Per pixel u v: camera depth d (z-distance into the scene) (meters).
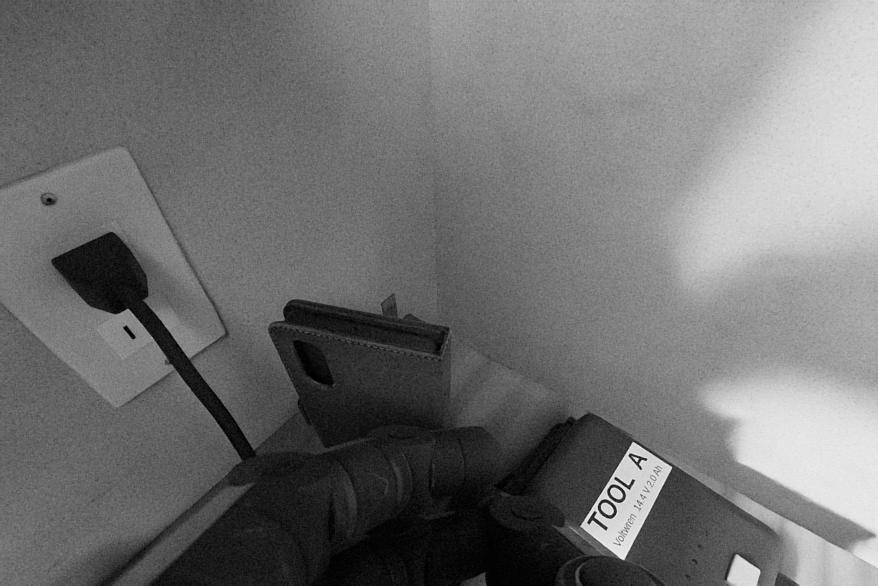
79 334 0.169
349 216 0.292
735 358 0.270
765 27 0.170
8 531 0.181
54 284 0.154
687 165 0.224
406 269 0.383
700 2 0.180
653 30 0.198
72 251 0.152
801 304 0.225
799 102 0.177
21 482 0.178
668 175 0.233
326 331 0.173
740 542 0.171
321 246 0.281
